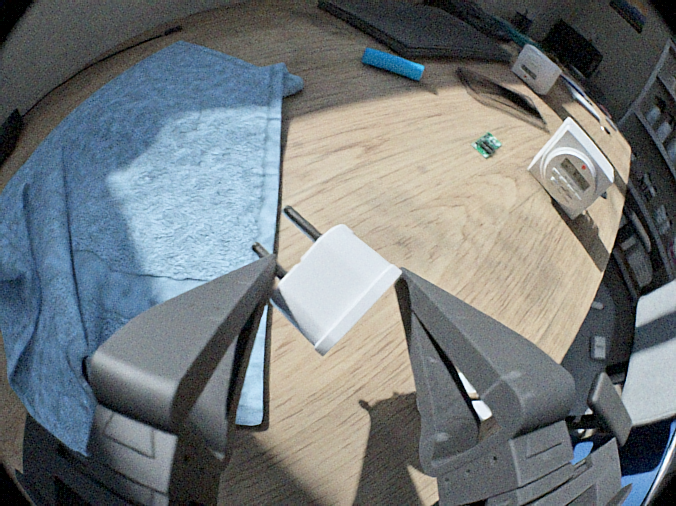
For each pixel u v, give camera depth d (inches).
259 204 7.17
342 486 4.83
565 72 24.48
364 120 9.43
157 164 6.89
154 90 8.64
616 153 16.92
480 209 8.65
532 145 11.40
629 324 45.69
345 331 3.49
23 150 6.50
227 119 7.66
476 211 8.58
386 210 7.93
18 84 5.04
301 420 5.39
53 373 3.86
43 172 5.31
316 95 9.67
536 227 8.94
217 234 6.64
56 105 8.03
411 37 12.23
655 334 13.69
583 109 18.83
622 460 12.87
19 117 6.18
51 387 3.72
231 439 2.75
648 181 35.01
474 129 10.62
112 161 6.64
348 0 14.33
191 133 7.25
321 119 9.10
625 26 17.98
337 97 9.80
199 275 6.14
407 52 12.11
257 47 10.97
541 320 7.37
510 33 22.26
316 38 12.07
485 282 7.54
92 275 4.88
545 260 8.38
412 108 10.32
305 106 9.29
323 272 3.72
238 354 3.13
